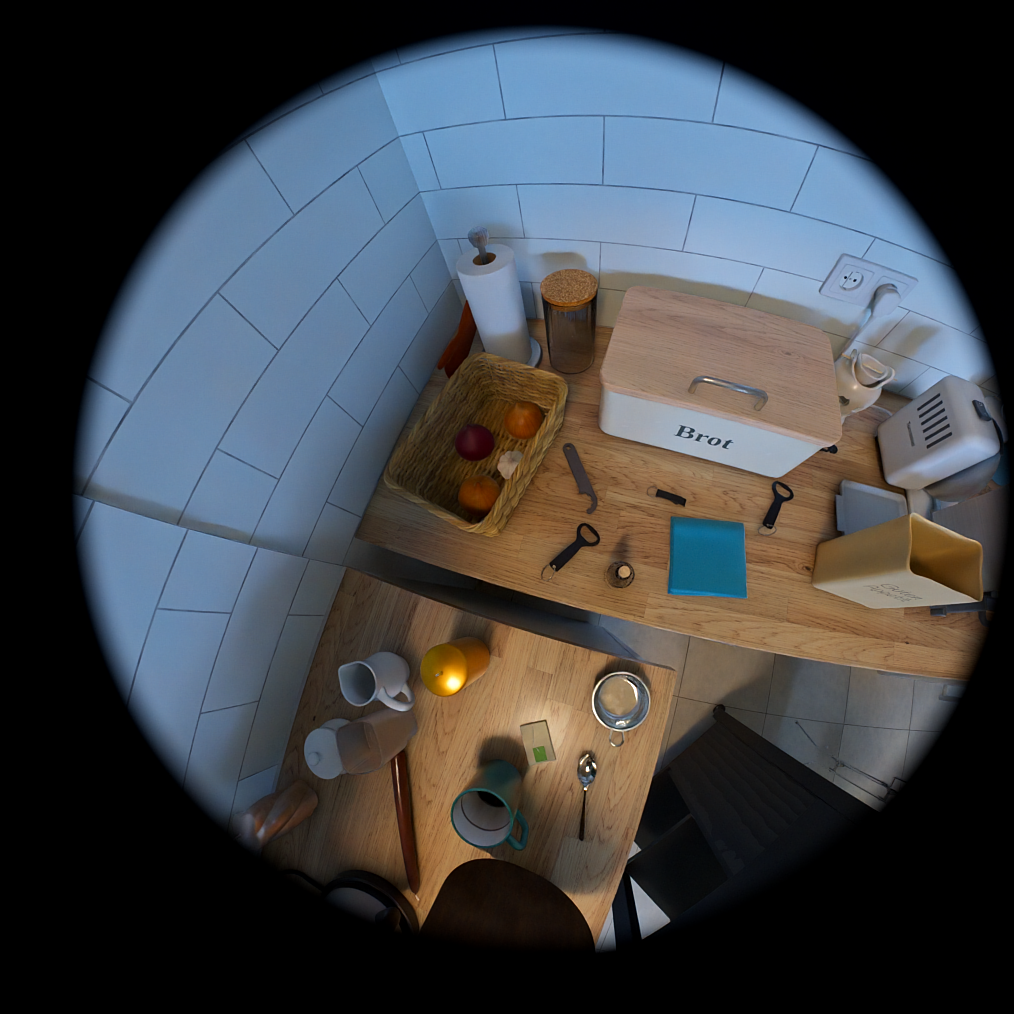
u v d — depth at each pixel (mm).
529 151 387
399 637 489
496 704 438
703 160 337
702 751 905
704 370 435
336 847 363
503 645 470
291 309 343
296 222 304
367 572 584
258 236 269
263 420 349
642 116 308
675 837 655
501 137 373
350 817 383
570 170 402
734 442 463
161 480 244
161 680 245
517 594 1368
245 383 314
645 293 508
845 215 324
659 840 659
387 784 402
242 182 227
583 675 442
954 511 368
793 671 1112
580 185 421
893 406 540
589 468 563
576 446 581
